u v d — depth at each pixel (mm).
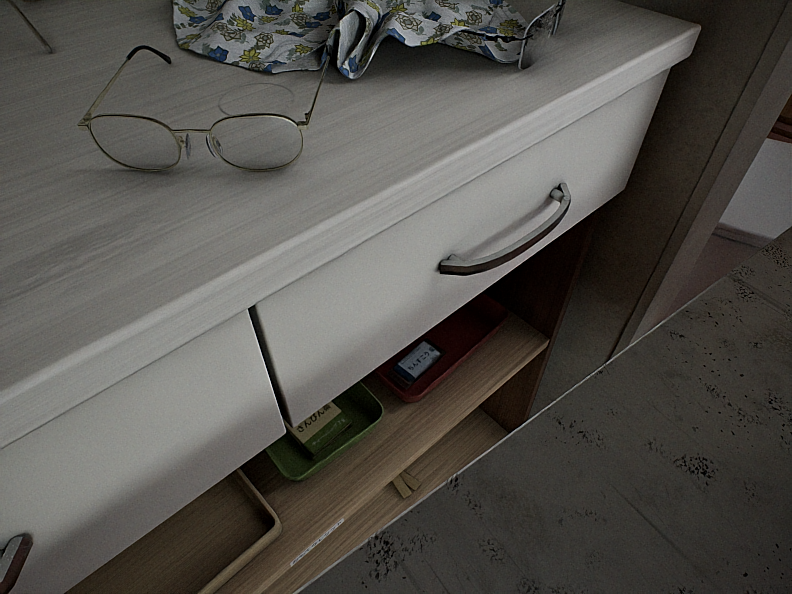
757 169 1030
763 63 463
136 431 277
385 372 745
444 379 741
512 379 923
